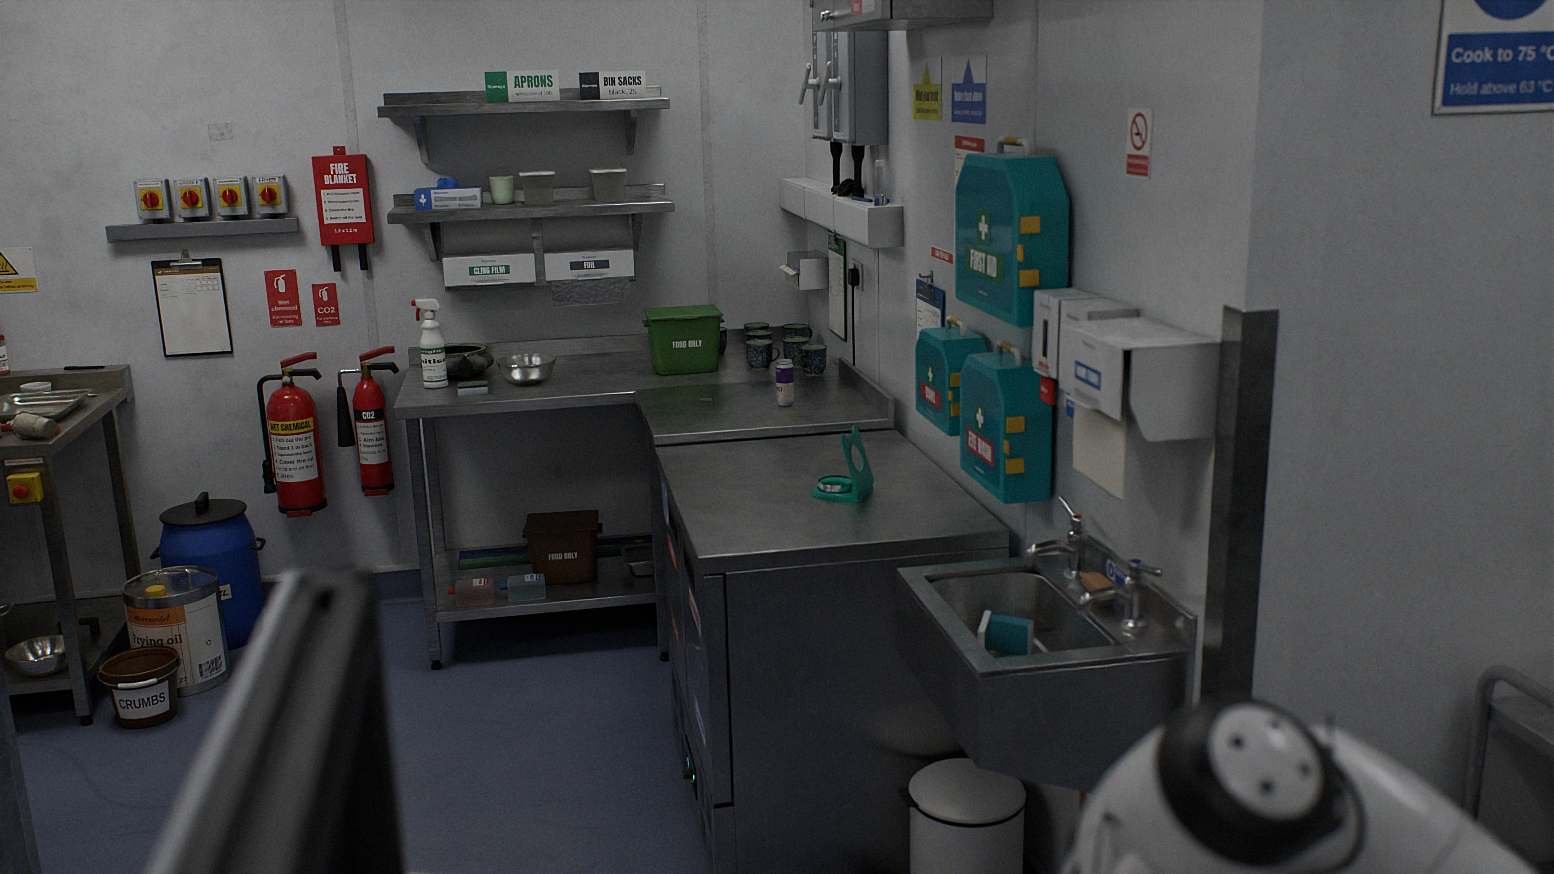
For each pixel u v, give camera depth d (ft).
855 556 9.358
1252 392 6.509
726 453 11.693
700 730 10.148
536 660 14.572
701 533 9.632
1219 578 6.803
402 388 14.388
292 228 14.935
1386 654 7.043
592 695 13.696
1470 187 6.462
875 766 9.798
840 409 12.770
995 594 8.416
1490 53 6.289
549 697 13.678
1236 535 6.689
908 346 12.162
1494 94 6.345
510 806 11.621
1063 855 9.260
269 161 14.873
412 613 15.982
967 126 10.141
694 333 14.562
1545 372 6.794
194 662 13.900
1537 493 6.966
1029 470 9.201
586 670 14.287
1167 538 7.366
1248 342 6.439
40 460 12.567
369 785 2.322
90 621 14.145
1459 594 7.033
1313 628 6.921
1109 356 6.687
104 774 12.369
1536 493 6.965
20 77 14.221
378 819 2.341
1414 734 7.203
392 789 2.420
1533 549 7.048
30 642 13.511
